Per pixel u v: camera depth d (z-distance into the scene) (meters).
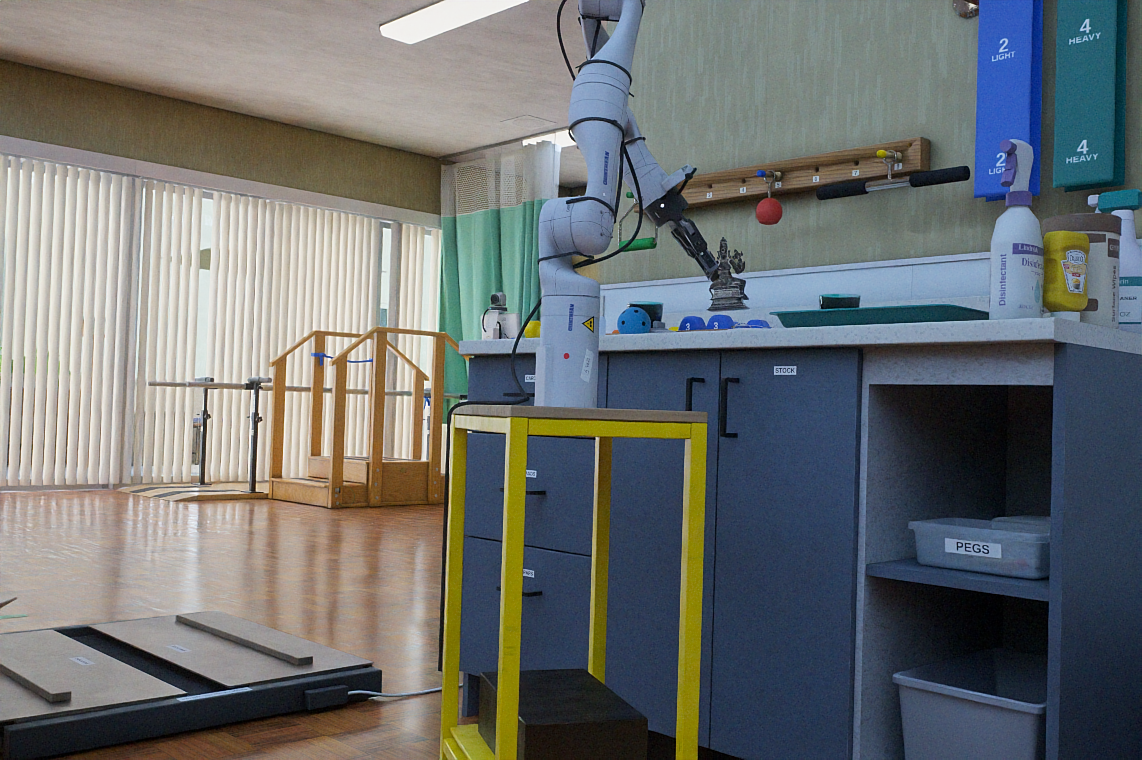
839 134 2.449
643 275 2.858
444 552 1.726
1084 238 1.679
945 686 1.691
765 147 2.594
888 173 2.268
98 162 8.075
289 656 2.619
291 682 2.457
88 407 8.051
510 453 1.477
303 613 3.629
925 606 1.900
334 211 9.560
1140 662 1.747
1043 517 1.949
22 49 7.479
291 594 3.982
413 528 6.283
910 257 2.312
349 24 6.780
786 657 1.842
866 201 2.393
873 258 2.375
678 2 2.810
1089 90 1.969
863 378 1.780
